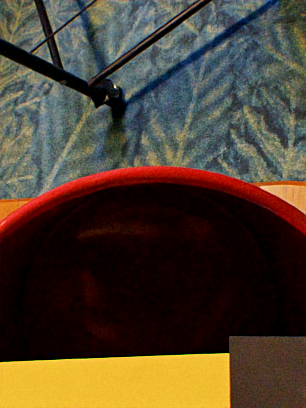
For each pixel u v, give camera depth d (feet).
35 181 5.611
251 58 4.633
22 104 5.877
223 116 4.678
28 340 0.655
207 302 0.652
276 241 0.509
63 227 0.653
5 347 0.562
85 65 5.527
